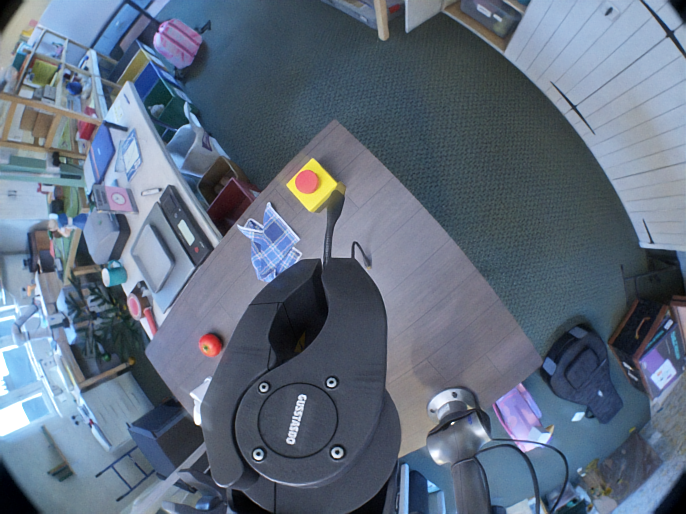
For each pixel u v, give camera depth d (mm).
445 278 431
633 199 839
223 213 1413
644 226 830
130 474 1262
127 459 1378
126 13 1556
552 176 1095
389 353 460
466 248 1231
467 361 429
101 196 609
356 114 1304
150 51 1546
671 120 335
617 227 994
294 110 1376
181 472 258
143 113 758
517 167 1141
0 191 993
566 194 1080
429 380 446
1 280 921
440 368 441
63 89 953
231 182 1239
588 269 1066
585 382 913
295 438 58
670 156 435
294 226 483
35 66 471
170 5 1633
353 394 69
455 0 1050
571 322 1103
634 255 959
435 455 319
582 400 948
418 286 442
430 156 1240
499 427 1219
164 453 1037
